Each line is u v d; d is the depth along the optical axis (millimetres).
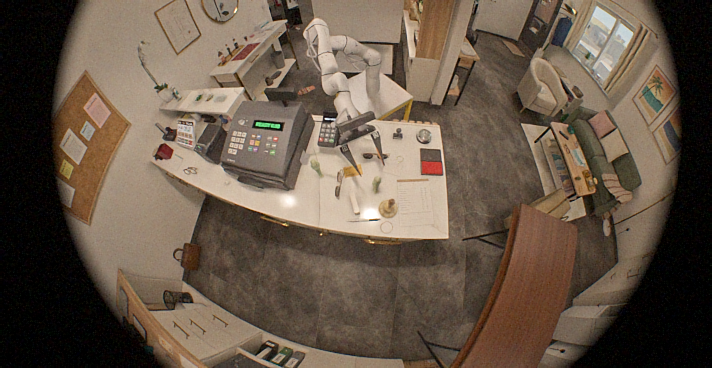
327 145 807
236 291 975
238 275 1080
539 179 1554
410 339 795
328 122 846
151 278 480
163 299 475
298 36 3772
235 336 503
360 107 1216
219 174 798
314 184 785
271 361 431
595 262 666
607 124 1156
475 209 1467
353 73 2426
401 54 3084
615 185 838
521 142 1892
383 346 768
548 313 314
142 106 747
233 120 783
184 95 953
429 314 929
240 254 1213
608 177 940
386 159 857
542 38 2583
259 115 783
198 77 1340
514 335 311
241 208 1500
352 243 1356
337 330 868
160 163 809
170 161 826
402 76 2678
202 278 964
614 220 796
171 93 927
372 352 731
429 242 1329
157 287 487
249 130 756
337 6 1668
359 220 678
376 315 960
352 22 1812
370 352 732
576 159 1200
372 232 656
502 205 1450
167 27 825
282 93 732
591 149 1255
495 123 2095
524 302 419
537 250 577
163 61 889
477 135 1990
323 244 1346
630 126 787
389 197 744
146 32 635
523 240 634
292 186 747
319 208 718
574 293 579
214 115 1077
